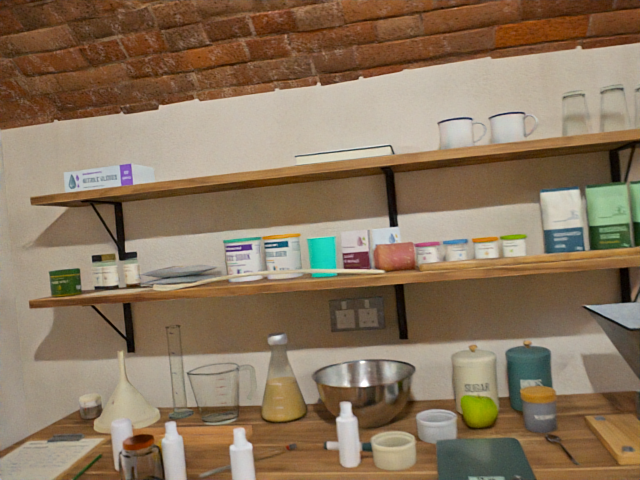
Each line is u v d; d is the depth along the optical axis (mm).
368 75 1496
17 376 1695
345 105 1515
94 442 1345
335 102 1520
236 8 1359
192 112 1597
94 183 1478
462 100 1457
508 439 1114
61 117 1665
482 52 1433
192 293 1345
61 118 1669
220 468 1111
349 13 1350
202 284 1463
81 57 1478
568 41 1390
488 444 1099
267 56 1465
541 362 1297
